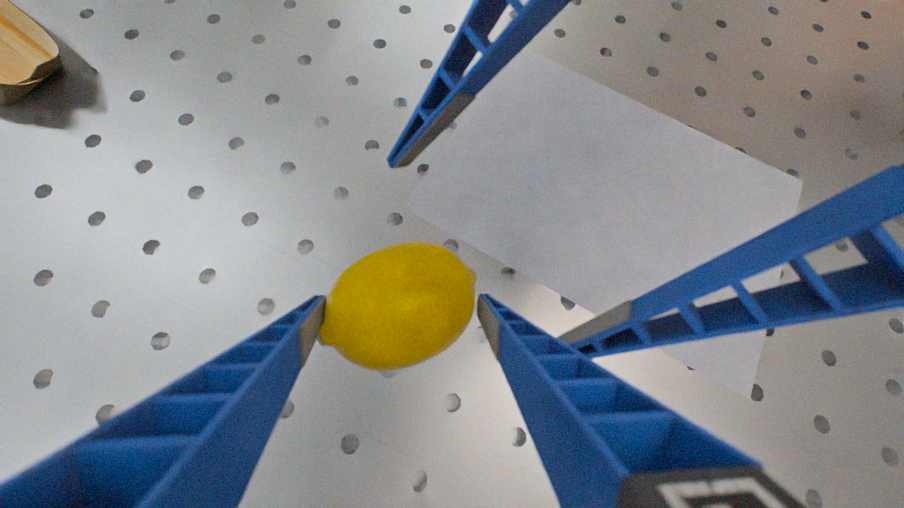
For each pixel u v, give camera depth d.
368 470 0.238
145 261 0.271
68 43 0.328
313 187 0.299
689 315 0.107
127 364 0.248
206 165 0.299
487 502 0.237
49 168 0.289
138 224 0.280
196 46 0.337
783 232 0.102
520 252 0.293
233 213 0.288
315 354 0.258
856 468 0.259
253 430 0.086
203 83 0.324
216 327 0.260
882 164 0.347
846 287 0.096
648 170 0.327
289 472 0.234
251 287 0.270
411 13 0.368
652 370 0.271
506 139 0.327
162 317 0.259
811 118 0.360
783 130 0.352
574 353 0.106
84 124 0.304
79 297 0.260
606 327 0.121
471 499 0.236
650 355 0.274
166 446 0.064
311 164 0.306
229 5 0.355
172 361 0.251
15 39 0.325
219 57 0.335
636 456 0.077
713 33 0.388
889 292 0.087
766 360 0.279
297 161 0.306
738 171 0.333
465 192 0.307
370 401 0.251
